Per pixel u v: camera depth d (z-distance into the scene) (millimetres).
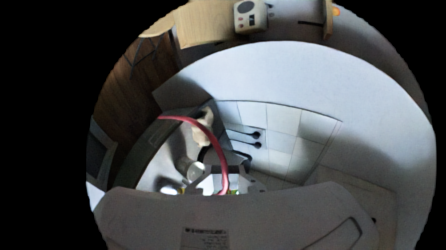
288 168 642
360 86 145
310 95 255
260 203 50
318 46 120
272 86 281
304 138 401
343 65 130
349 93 183
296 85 248
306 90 248
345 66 129
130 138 420
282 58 189
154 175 237
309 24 159
